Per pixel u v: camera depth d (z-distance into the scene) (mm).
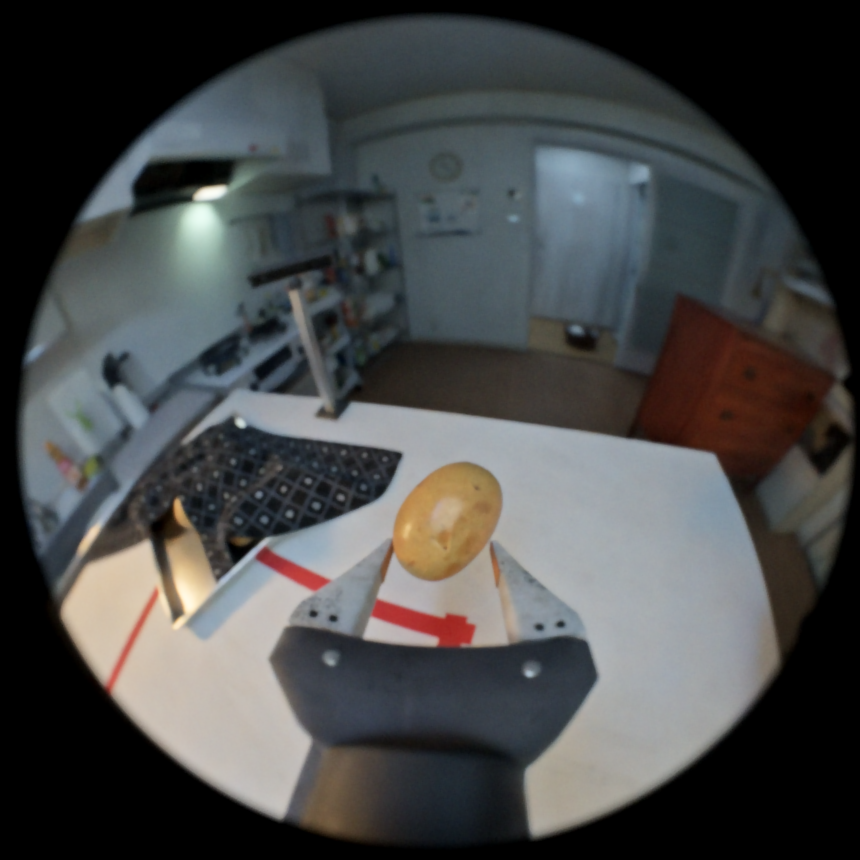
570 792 83
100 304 425
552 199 2226
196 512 323
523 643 77
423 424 513
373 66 576
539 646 73
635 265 3533
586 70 460
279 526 322
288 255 1314
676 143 684
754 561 207
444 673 65
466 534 147
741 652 125
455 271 2199
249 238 1050
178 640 191
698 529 284
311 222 1459
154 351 738
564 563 295
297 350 1097
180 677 152
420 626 253
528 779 106
